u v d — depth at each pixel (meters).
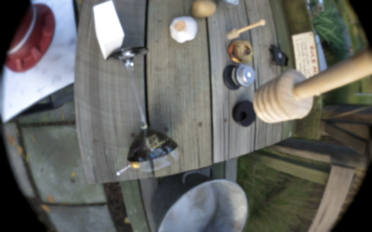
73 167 0.898
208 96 0.352
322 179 0.389
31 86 0.290
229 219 0.658
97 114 0.259
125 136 0.282
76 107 0.242
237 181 1.524
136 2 0.276
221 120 0.369
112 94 0.270
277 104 0.063
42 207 0.730
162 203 0.518
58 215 0.793
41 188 0.753
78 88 0.242
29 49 0.252
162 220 0.430
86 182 0.936
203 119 0.349
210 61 0.355
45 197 0.760
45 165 0.793
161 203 0.524
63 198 0.838
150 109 0.301
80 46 0.238
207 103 0.352
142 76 0.292
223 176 0.812
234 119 0.377
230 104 0.378
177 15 0.315
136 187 0.621
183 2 0.319
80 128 0.246
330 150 0.448
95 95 0.257
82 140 0.247
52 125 0.836
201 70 0.343
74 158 0.905
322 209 0.344
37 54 0.282
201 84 0.344
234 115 0.372
